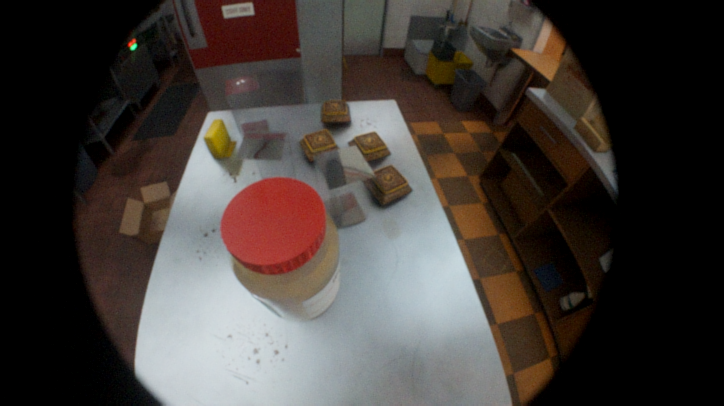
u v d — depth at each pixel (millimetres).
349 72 3237
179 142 2325
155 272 464
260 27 1490
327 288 325
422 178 636
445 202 1932
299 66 1760
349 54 3567
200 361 374
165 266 473
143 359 362
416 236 531
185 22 1350
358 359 388
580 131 1041
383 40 3369
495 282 1538
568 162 1142
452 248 515
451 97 2815
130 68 2324
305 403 346
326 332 413
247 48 1584
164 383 343
